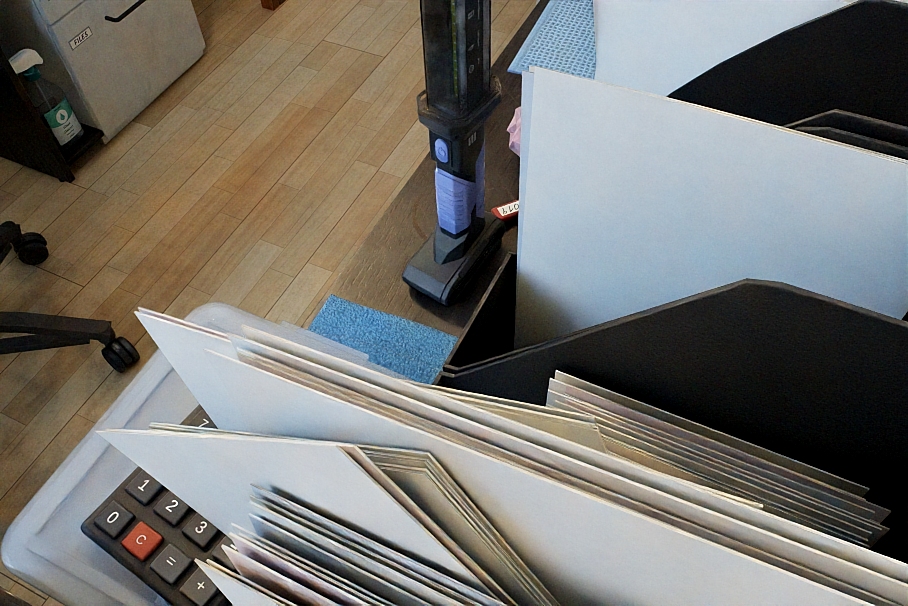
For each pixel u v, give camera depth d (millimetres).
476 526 231
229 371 245
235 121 2030
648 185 411
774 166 368
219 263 1738
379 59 2169
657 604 229
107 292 1699
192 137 1998
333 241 1767
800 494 342
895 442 323
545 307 529
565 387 383
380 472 212
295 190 1869
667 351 347
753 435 364
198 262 1742
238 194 1868
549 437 214
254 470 257
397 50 2191
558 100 395
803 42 429
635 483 203
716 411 363
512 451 220
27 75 1739
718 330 321
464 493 233
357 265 713
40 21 1700
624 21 482
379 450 232
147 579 416
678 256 439
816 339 300
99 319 1655
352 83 2109
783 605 192
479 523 232
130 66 1939
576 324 527
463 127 553
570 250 475
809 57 433
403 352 651
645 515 200
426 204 756
